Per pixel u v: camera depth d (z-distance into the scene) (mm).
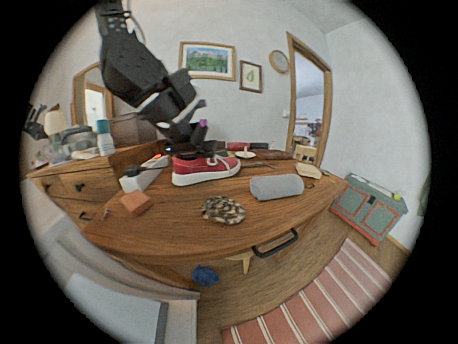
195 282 380
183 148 180
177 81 120
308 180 246
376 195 316
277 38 451
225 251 105
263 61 542
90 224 72
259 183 173
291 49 501
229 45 435
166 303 173
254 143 645
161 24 247
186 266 477
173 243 96
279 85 650
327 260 365
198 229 122
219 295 315
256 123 739
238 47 465
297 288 277
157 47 339
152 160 303
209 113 629
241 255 289
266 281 376
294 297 227
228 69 525
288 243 140
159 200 172
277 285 335
